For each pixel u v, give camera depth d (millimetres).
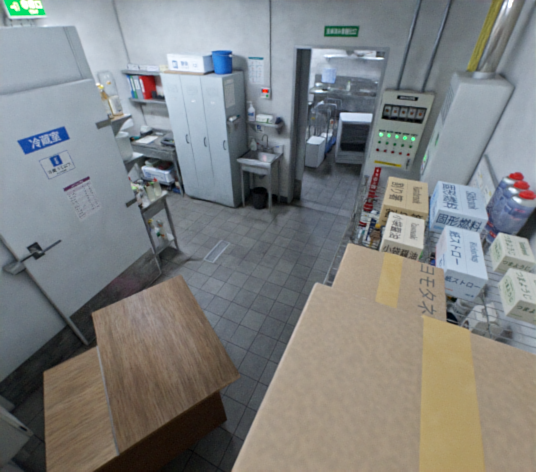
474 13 2341
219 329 2596
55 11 3112
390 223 892
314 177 5001
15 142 1611
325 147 5460
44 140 1744
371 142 3296
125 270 2640
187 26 3428
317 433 219
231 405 2082
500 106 1455
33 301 2004
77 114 1884
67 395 1351
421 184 1097
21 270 1751
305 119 3645
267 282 3051
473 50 2472
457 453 208
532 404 234
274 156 3841
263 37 3138
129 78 3957
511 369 257
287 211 4144
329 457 207
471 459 205
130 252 2643
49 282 2003
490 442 213
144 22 3635
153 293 1853
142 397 1342
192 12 3307
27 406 2080
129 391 1364
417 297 596
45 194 1830
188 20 3381
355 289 615
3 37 1497
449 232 853
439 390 243
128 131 4381
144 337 1597
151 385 1387
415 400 237
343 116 5174
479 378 251
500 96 1433
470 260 755
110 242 2404
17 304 1911
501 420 225
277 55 3185
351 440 215
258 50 3240
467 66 2330
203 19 3300
